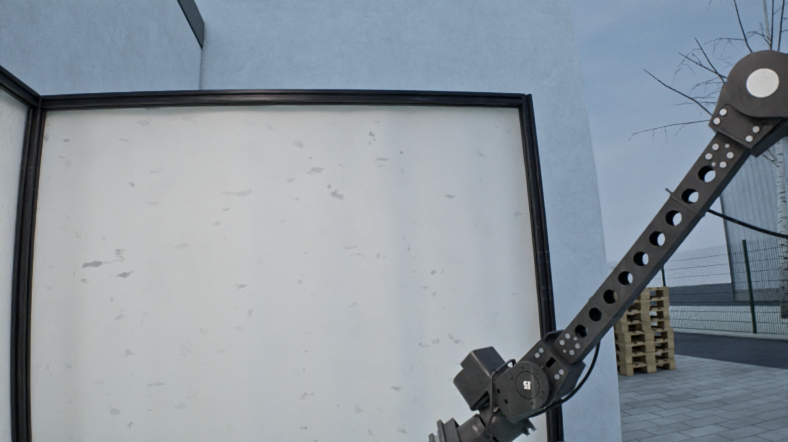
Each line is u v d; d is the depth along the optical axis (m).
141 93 0.982
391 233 1.051
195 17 2.763
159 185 1.002
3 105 0.873
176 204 1.001
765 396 3.986
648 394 4.656
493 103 1.104
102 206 0.966
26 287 0.888
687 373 5.449
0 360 0.832
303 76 3.025
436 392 1.016
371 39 3.136
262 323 0.982
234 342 0.959
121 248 0.962
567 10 3.407
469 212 1.084
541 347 0.520
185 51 2.598
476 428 0.567
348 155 1.075
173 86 2.395
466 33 3.246
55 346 0.913
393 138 1.092
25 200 0.908
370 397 0.994
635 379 5.443
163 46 2.229
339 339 1.002
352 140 1.082
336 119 1.084
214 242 0.992
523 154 1.120
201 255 0.986
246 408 0.939
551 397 0.504
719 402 4.016
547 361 0.513
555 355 0.509
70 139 0.985
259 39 3.026
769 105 0.353
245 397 0.943
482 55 3.234
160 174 1.006
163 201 0.998
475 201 1.091
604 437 2.904
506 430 0.556
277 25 3.060
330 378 0.983
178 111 1.034
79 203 0.962
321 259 1.022
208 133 1.030
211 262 0.985
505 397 0.538
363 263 1.039
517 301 1.071
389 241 1.047
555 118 3.231
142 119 1.017
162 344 0.951
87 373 0.904
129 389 0.920
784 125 0.359
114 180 0.982
